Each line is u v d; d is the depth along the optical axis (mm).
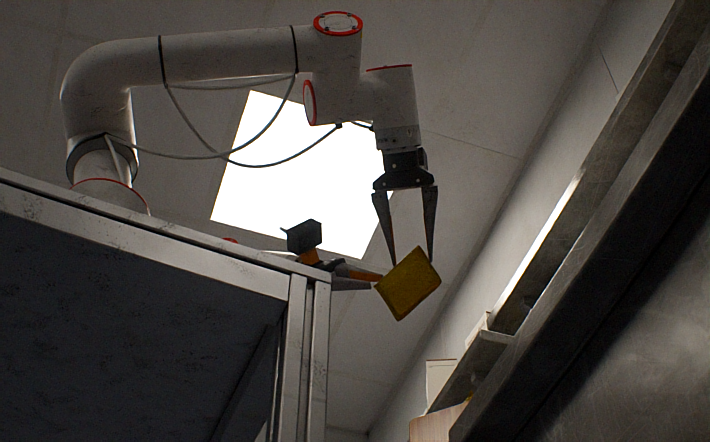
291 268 840
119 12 2566
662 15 2215
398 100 1488
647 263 804
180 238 811
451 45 2643
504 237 2946
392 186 1523
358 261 3201
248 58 1371
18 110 2786
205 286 797
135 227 798
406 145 1496
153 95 2757
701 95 692
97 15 2570
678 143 724
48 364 931
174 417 985
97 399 968
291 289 820
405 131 1495
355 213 3065
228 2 2552
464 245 3153
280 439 692
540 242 1912
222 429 951
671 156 733
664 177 747
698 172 743
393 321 3402
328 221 3088
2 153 2897
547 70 2693
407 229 3106
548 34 2612
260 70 1390
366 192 3007
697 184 744
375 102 1480
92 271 839
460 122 2821
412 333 3445
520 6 2554
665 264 768
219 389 950
